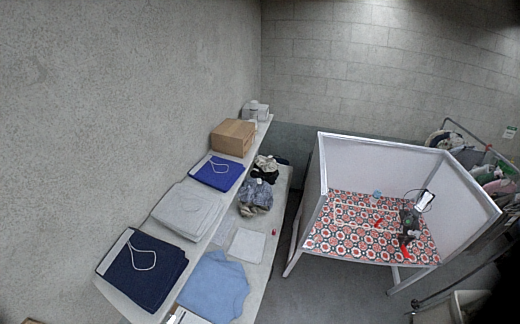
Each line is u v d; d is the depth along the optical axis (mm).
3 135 181
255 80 1784
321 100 1798
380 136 1631
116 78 423
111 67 402
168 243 444
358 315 857
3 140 181
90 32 325
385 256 803
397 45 1220
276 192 1415
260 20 1702
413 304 720
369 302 928
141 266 368
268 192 1218
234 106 1312
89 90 354
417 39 1096
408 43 1157
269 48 1808
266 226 1118
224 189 699
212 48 890
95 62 356
